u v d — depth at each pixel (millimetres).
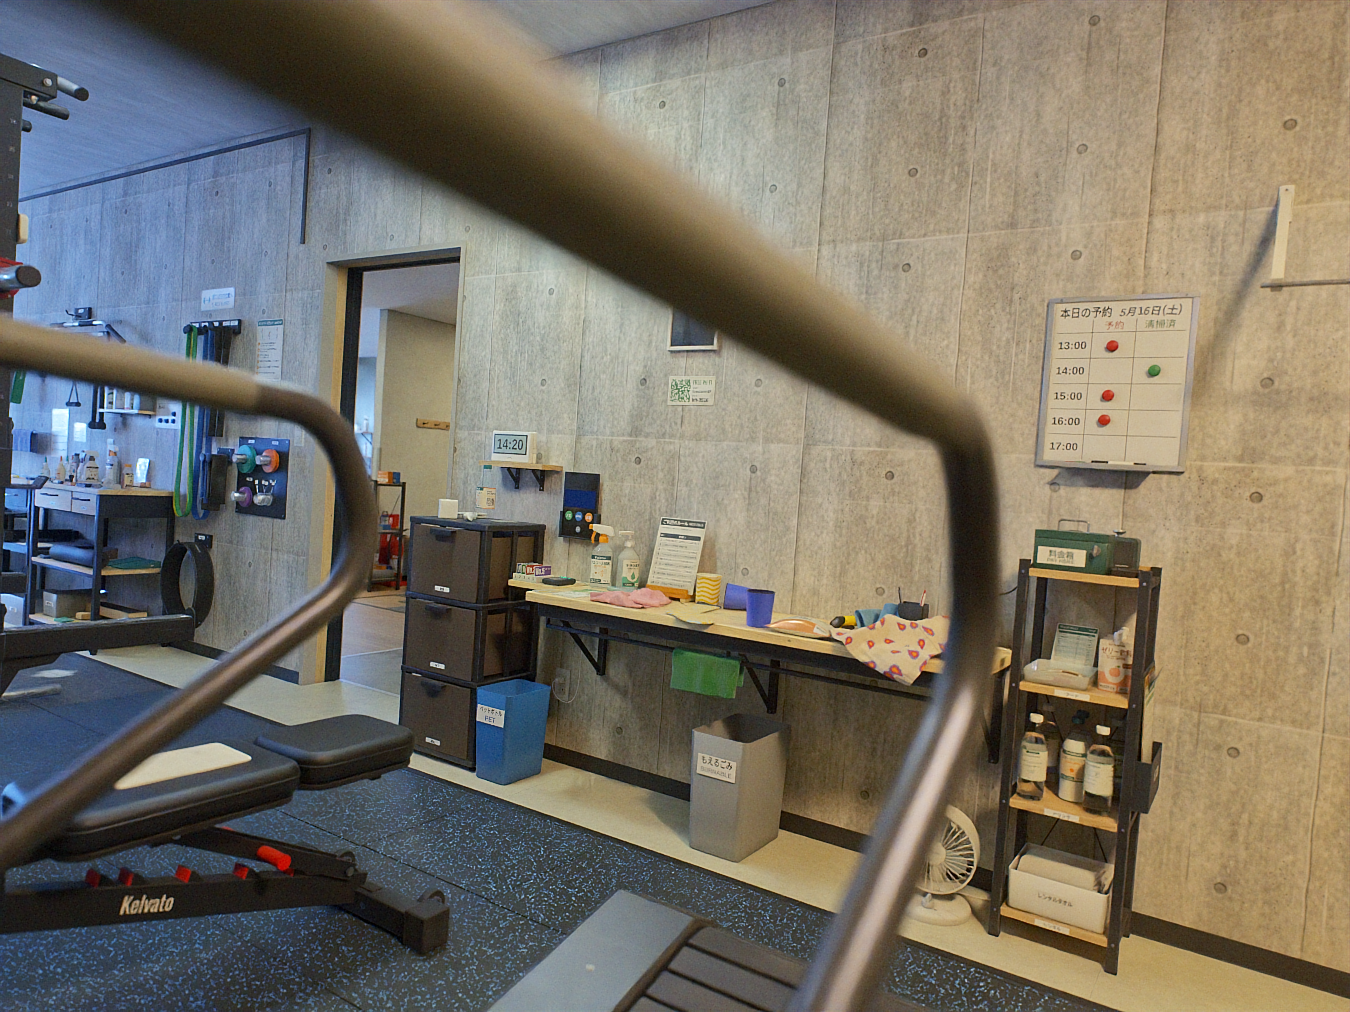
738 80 3076
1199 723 2322
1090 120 2475
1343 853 2158
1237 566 2280
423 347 8244
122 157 5140
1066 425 2490
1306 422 2205
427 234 3904
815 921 2344
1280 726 2228
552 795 3118
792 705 2945
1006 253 2592
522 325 3601
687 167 3184
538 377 3552
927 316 2715
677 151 3208
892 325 2774
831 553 2876
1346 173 2167
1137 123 2412
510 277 3638
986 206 2624
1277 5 2245
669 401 3214
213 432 4676
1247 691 2266
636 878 2521
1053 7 2529
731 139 3088
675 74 3215
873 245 2809
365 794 3006
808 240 2929
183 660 4687
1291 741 2215
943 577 2682
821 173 2907
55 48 3752
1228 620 2289
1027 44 2566
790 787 2946
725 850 2681
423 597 3424
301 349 4379
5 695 3688
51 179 5684
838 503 2864
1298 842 2206
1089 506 2467
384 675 4668
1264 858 2243
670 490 3210
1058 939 2339
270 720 3750
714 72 3128
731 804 2666
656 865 2615
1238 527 2279
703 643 2702
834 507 2872
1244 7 2283
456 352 3790
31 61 3900
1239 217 2284
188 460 4829
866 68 2827
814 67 2923
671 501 3208
